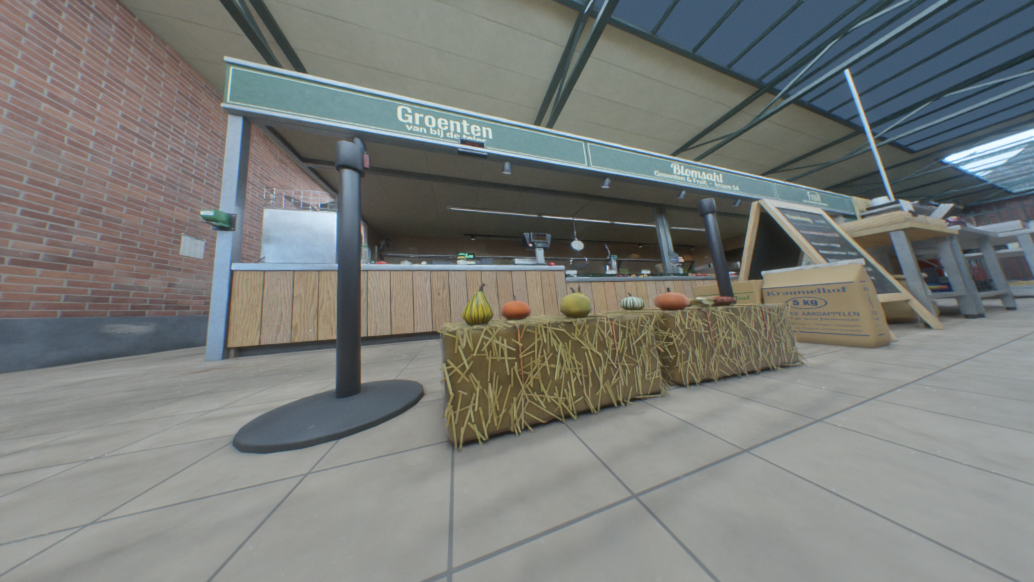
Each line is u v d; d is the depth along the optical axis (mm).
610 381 455
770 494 238
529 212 3770
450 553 198
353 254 571
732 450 309
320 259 1689
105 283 1722
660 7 2163
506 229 4525
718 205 3926
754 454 299
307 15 2073
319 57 2411
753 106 3349
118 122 1840
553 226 4504
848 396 447
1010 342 771
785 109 3437
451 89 2838
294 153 2092
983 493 226
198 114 2439
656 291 2567
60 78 1572
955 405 392
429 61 2509
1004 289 1618
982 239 1676
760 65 2764
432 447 355
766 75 2857
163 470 335
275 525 234
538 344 414
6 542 232
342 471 311
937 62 2850
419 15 2117
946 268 1382
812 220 1279
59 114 1560
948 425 337
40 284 1451
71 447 418
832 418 373
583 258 5770
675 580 170
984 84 3033
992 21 2435
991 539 185
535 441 355
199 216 2391
